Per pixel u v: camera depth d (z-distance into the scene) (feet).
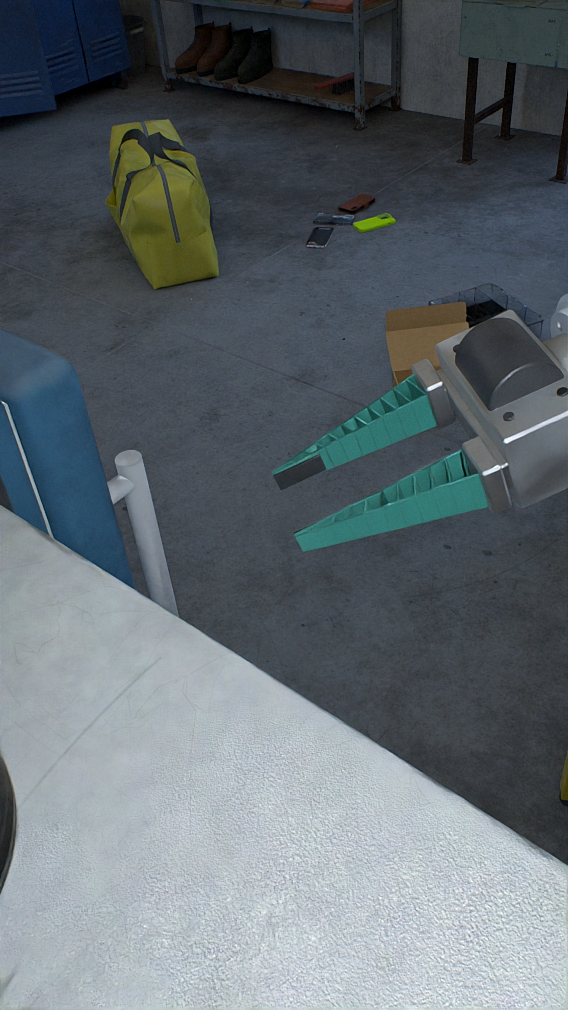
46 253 10.923
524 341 1.604
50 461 1.894
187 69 15.093
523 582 6.208
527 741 5.255
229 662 0.601
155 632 0.627
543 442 1.552
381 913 0.468
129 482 2.316
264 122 13.933
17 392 1.780
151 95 15.431
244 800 0.523
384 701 5.545
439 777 5.121
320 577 6.398
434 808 0.510
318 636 5.983
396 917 0.465
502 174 11.646
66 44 14.488
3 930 0.477
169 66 15.281
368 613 6.103
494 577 6.265
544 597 6.089
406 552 6.522
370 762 0.535
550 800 4.964
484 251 10.048
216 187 12.099
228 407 8.118
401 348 8.052
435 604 6.117
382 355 8.578
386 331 8.127
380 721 5.437
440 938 0.456
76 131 14.296
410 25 13.046
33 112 14.077
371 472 7.251
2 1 13.054
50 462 1.895
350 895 0.476
